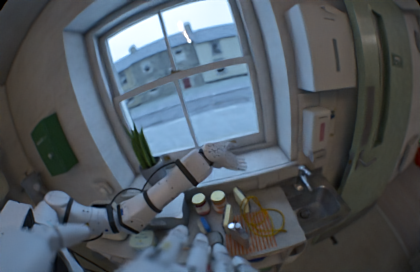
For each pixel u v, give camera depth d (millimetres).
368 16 194
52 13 243
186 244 555
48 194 231
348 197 643
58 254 128
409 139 658
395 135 454
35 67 376
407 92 308
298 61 452
